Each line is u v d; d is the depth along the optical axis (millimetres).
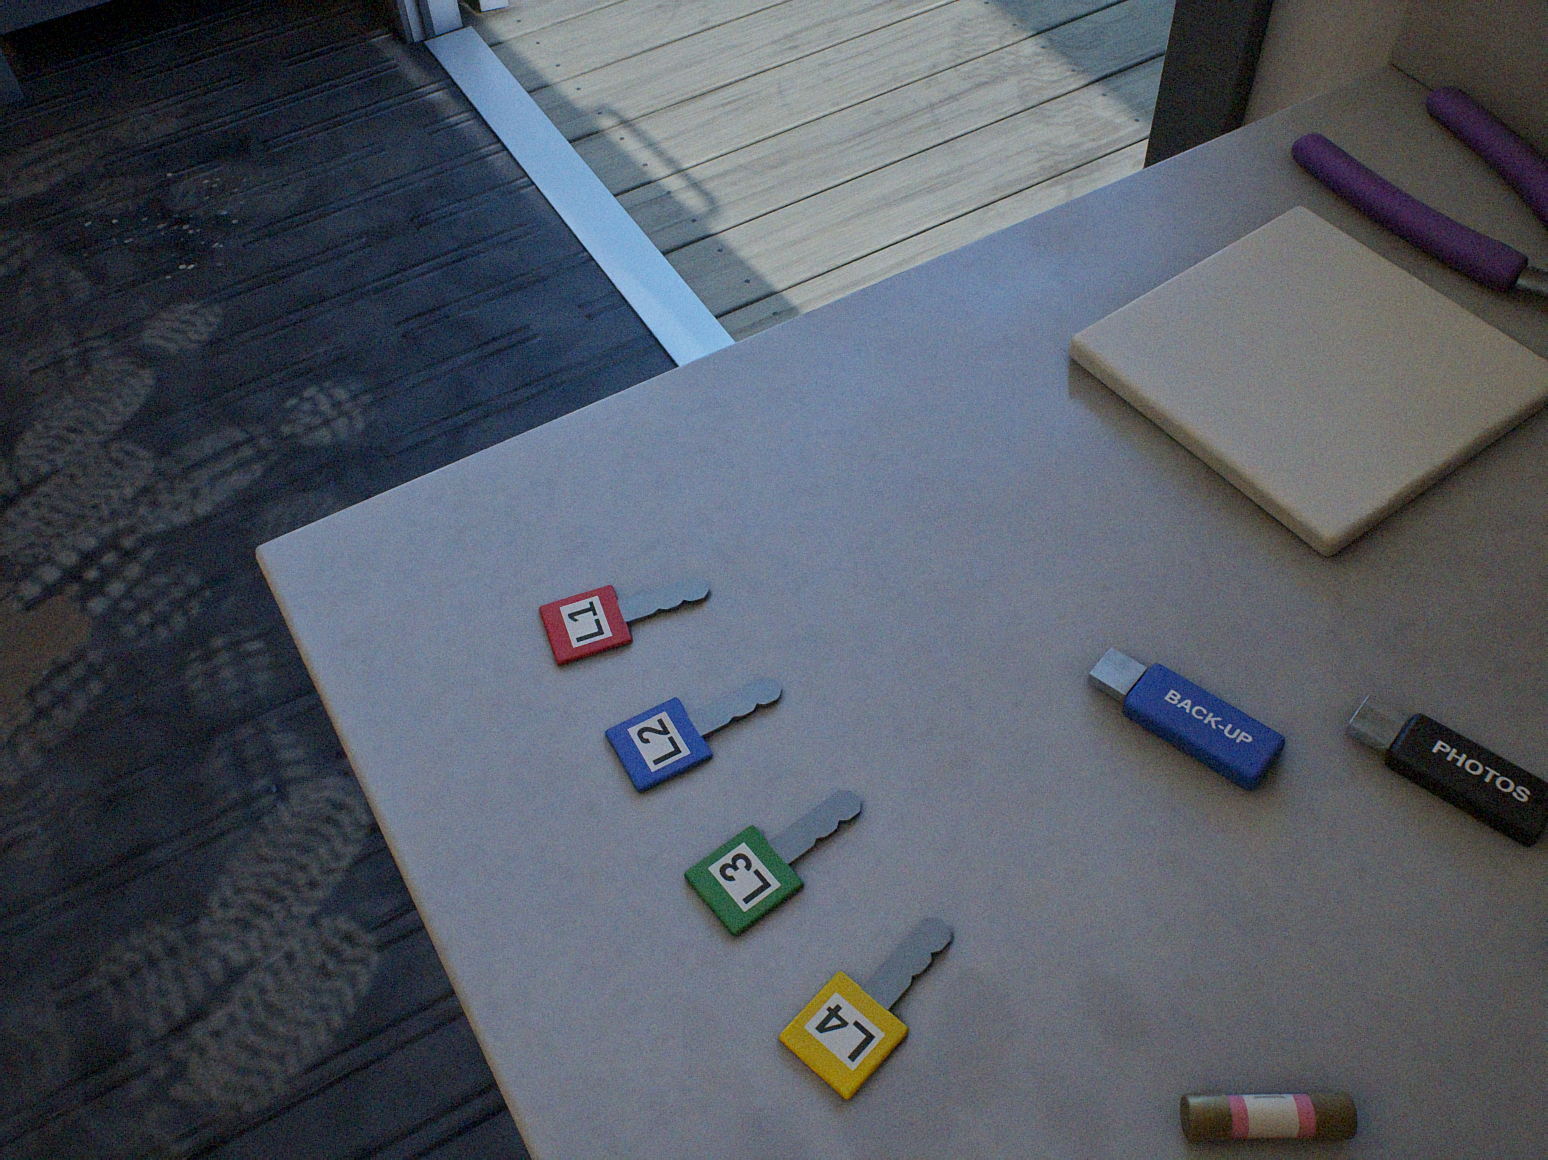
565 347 1794
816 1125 342
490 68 2168
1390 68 591
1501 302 504
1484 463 459
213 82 2186
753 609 436
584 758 406
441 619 439
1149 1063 347
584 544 454
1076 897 374
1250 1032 351
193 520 1645
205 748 1456
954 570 442
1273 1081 344
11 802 1427
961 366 496
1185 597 432
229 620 1554
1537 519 444
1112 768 397
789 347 505
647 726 409
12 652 1540
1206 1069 346
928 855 383
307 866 1370
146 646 1538
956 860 382
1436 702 406
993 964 364
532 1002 363
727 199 1960
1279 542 443
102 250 1950
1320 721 403
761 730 410
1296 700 408
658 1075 351
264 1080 1246
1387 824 383
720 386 495
